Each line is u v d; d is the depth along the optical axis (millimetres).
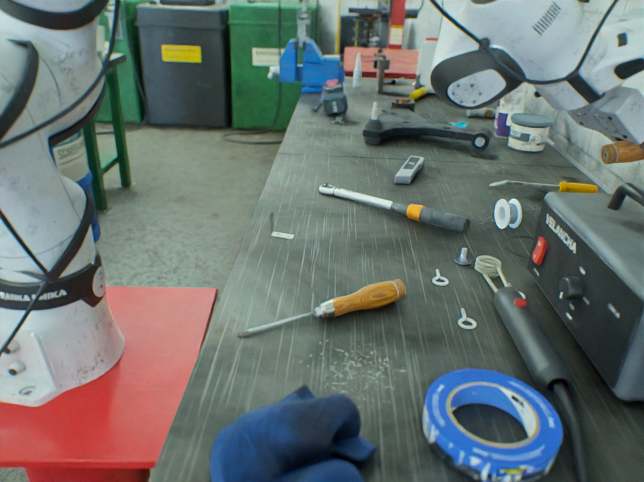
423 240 879
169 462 469
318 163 1215
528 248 865
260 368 583
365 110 1702
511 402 529
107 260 2579
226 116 4725
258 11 4321
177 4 4458
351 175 1150
